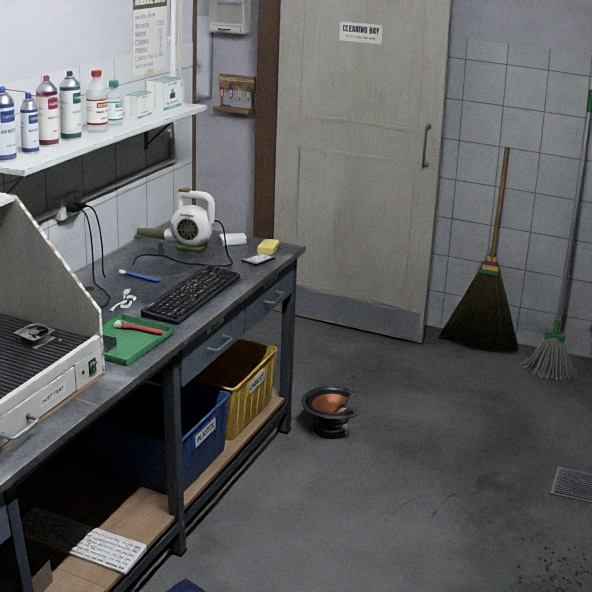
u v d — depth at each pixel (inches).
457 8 154.47
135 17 116.60
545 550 112.61
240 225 189.32
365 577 107.65
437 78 151.07
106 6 110.16
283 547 112.89
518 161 160.09
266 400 133.72
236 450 122.59
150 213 131.47
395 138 158.49
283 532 115.89
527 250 165.43
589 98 149.10
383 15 151.17
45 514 104.43
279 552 111.89
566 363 159.93
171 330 98.92
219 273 114.92
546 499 123.72
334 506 121.78
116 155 119.83
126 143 121.56
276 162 170.82
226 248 124.07
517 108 156.61
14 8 93.67
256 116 170.86
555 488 126.19
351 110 160.30
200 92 181.33
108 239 122.11
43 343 85.35
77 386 85.44
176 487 105.68
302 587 105.57
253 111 177.64
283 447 135.67
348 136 162.38
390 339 172.93
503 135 159.52
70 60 105.76
